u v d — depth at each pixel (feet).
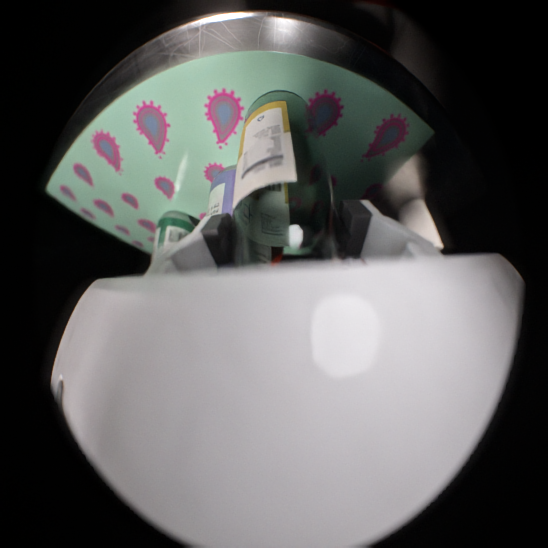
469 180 0.249
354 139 0.303
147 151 0.261
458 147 0.176
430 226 0.436
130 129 0.181
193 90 0.175
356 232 0.169
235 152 0.348
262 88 0.202
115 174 0.267
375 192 0.498
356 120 0.252
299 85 0.197
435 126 0.177
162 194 0.438
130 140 0.205
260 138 0.170
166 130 0.233
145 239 0.755
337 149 0.342
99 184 0.256
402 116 0.200
